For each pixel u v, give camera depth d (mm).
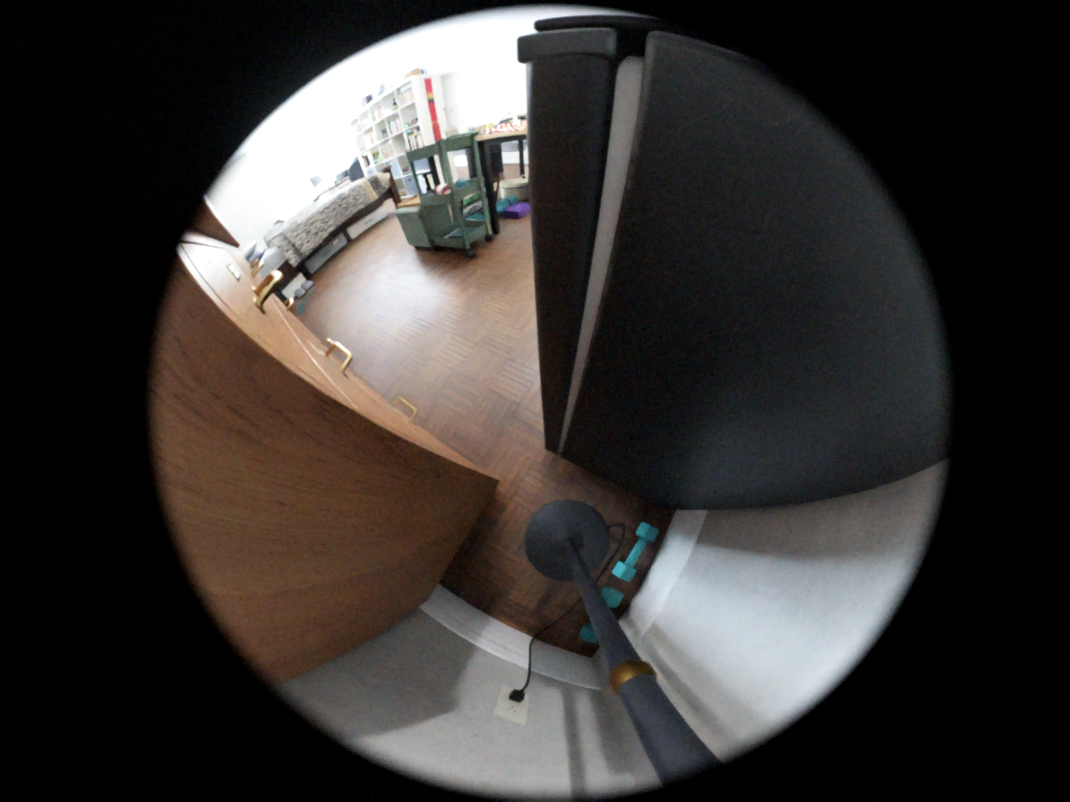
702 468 293
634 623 458
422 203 915
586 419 359
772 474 202
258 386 54
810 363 89
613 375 226
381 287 1170
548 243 132
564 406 371
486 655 358
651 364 184
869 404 62
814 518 195
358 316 1068
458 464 319
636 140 55
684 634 295
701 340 136
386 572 224
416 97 659
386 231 1606
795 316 78
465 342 956
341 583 138
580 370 269
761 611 181
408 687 150
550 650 464
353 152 1718
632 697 54
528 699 236
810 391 101
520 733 123
